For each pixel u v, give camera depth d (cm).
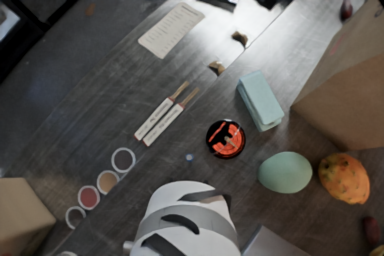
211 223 11.9
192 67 57.3
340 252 26.4
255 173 30.1
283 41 33.8
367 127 21.4
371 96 17.9
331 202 28.2
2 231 33.3
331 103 23.5
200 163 30.9
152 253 9.7
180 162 31.2
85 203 49.7
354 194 23.4
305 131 30.6
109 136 55.2
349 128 24.3
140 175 31.2
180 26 59.9
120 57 59.6
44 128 57.2
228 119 31.0
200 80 56.4
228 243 11.1
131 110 56.1
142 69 58.3
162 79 57.2
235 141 30.3
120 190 31.0
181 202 13.4
